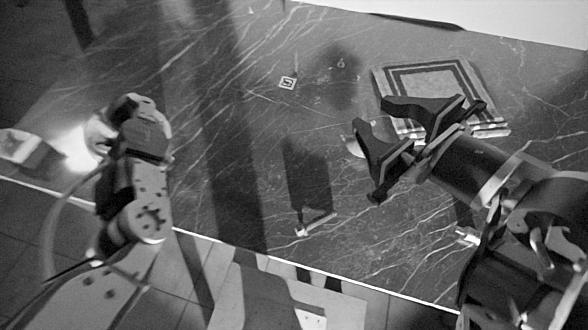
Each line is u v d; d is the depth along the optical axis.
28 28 2.076
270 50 0.803
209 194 0.595
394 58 0.786
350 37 0.828
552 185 0.205
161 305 1.212
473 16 0.802
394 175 0.247
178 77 0.754
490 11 0.778
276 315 0.773
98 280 0.237
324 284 1.250
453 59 0.741
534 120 0.685
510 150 0.645
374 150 0.265
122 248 0.290
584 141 0.656
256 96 0.722
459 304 0.267
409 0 0.812
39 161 0.633
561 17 0.744
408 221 0.567
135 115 0.392
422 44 0.813
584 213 0.181
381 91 0.702
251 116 0.692
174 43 0.817
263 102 0.713
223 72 0.762
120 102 0.413
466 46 0.809
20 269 1.282
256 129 0.674
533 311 0.215
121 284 0.251
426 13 0.831
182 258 1.304
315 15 0.877
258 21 0.863
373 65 0.749
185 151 0.645
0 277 1.266
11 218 1.395
